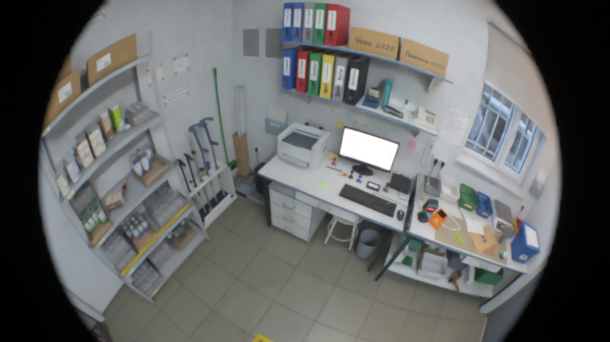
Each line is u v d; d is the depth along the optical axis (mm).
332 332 1440
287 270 1898
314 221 2033
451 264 1570
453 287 1425
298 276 1856
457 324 1258
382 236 2208
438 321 1365
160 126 1533
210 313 1487
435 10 870
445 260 1556
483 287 1314
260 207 2461
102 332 718
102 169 1080
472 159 1446
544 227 669
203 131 2040
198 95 1793
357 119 1764
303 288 1765
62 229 667
